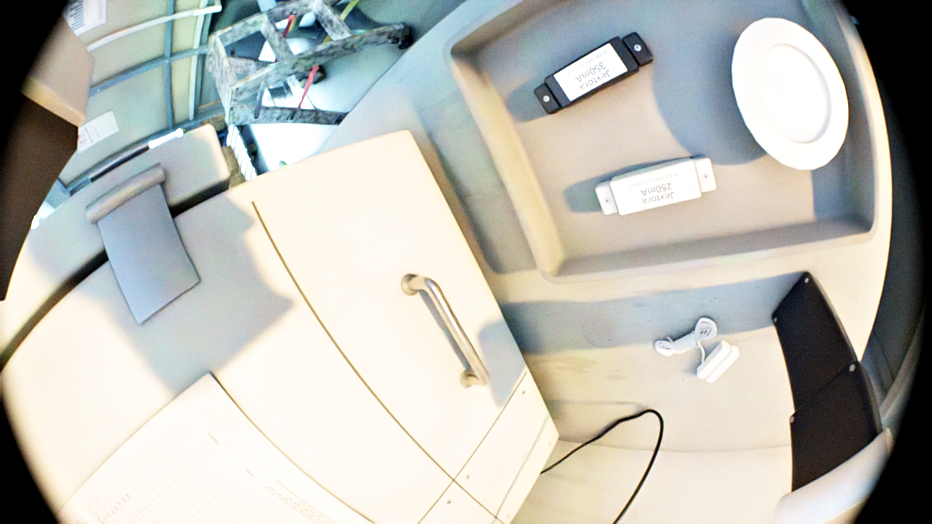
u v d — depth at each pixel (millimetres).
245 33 725
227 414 143
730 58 112
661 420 290
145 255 118
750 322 200
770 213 148
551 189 279
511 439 359
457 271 333
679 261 201
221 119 2636
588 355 363
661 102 173
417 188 308
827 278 117
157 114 891
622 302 296
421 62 280
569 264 294
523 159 276
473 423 314
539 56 210
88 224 82
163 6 353
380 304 256
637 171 211
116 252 100
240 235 176
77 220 74
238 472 136
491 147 255
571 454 450
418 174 312
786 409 182
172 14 423
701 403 278
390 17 994
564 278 282
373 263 258
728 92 130
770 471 185
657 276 256
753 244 156
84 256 80
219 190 181
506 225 339
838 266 103
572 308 342
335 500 182
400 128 350
